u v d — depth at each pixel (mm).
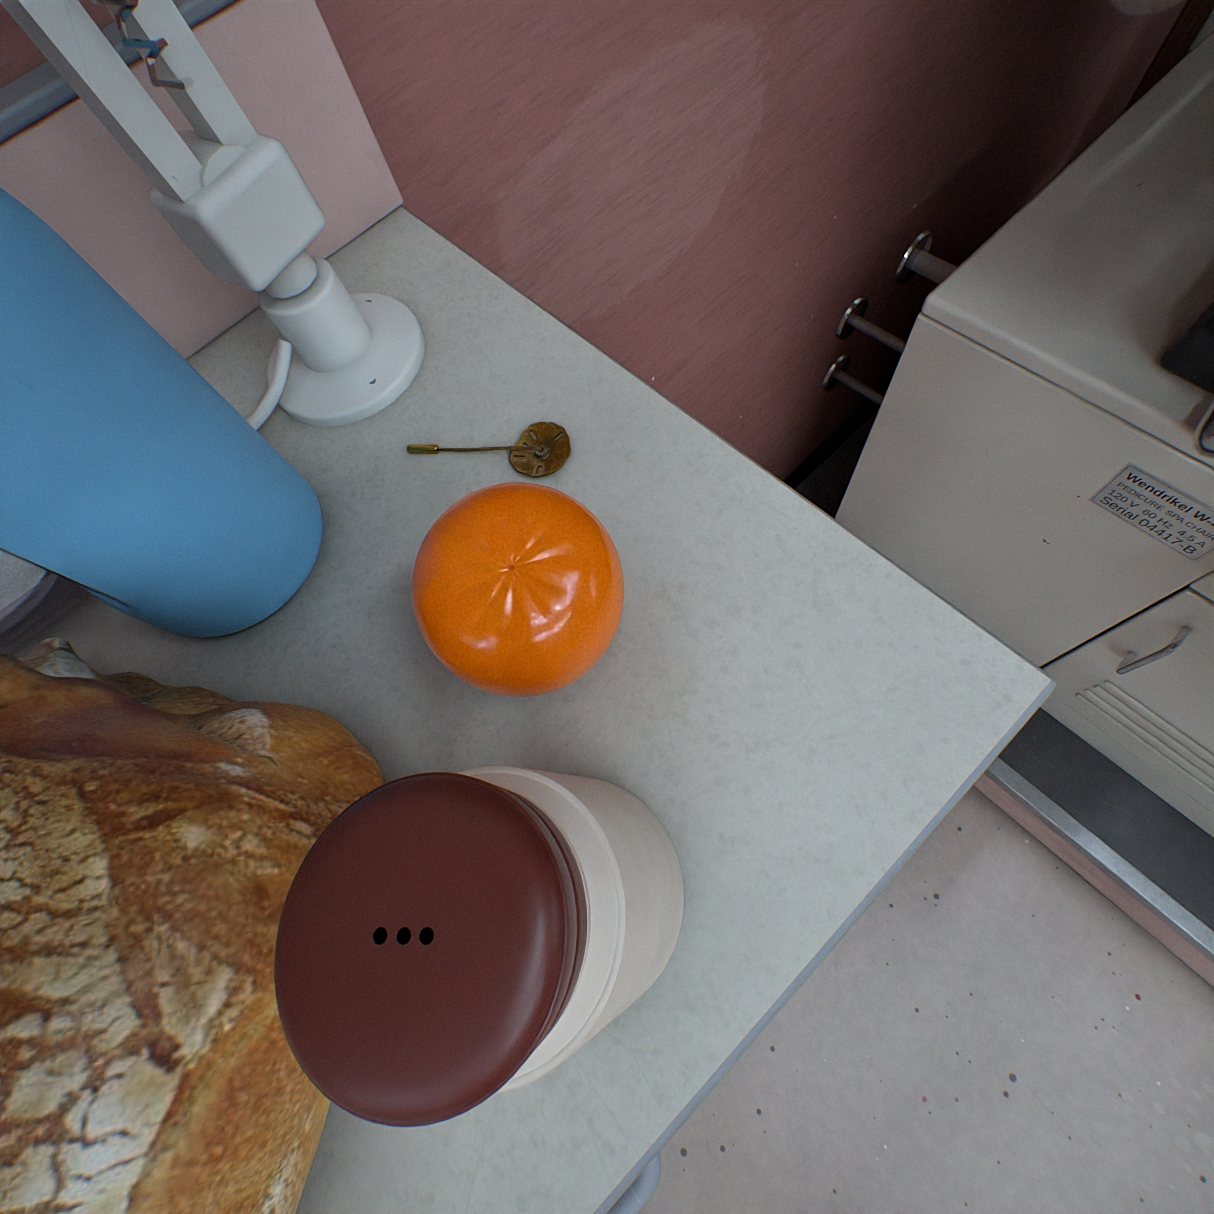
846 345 879
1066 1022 811
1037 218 578
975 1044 816
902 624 186
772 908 161
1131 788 811
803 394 887
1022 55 682
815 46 452
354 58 266
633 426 230
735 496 212
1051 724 855
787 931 159
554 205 385
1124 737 768
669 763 180
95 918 109
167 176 177
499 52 305
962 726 172
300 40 236
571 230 407
